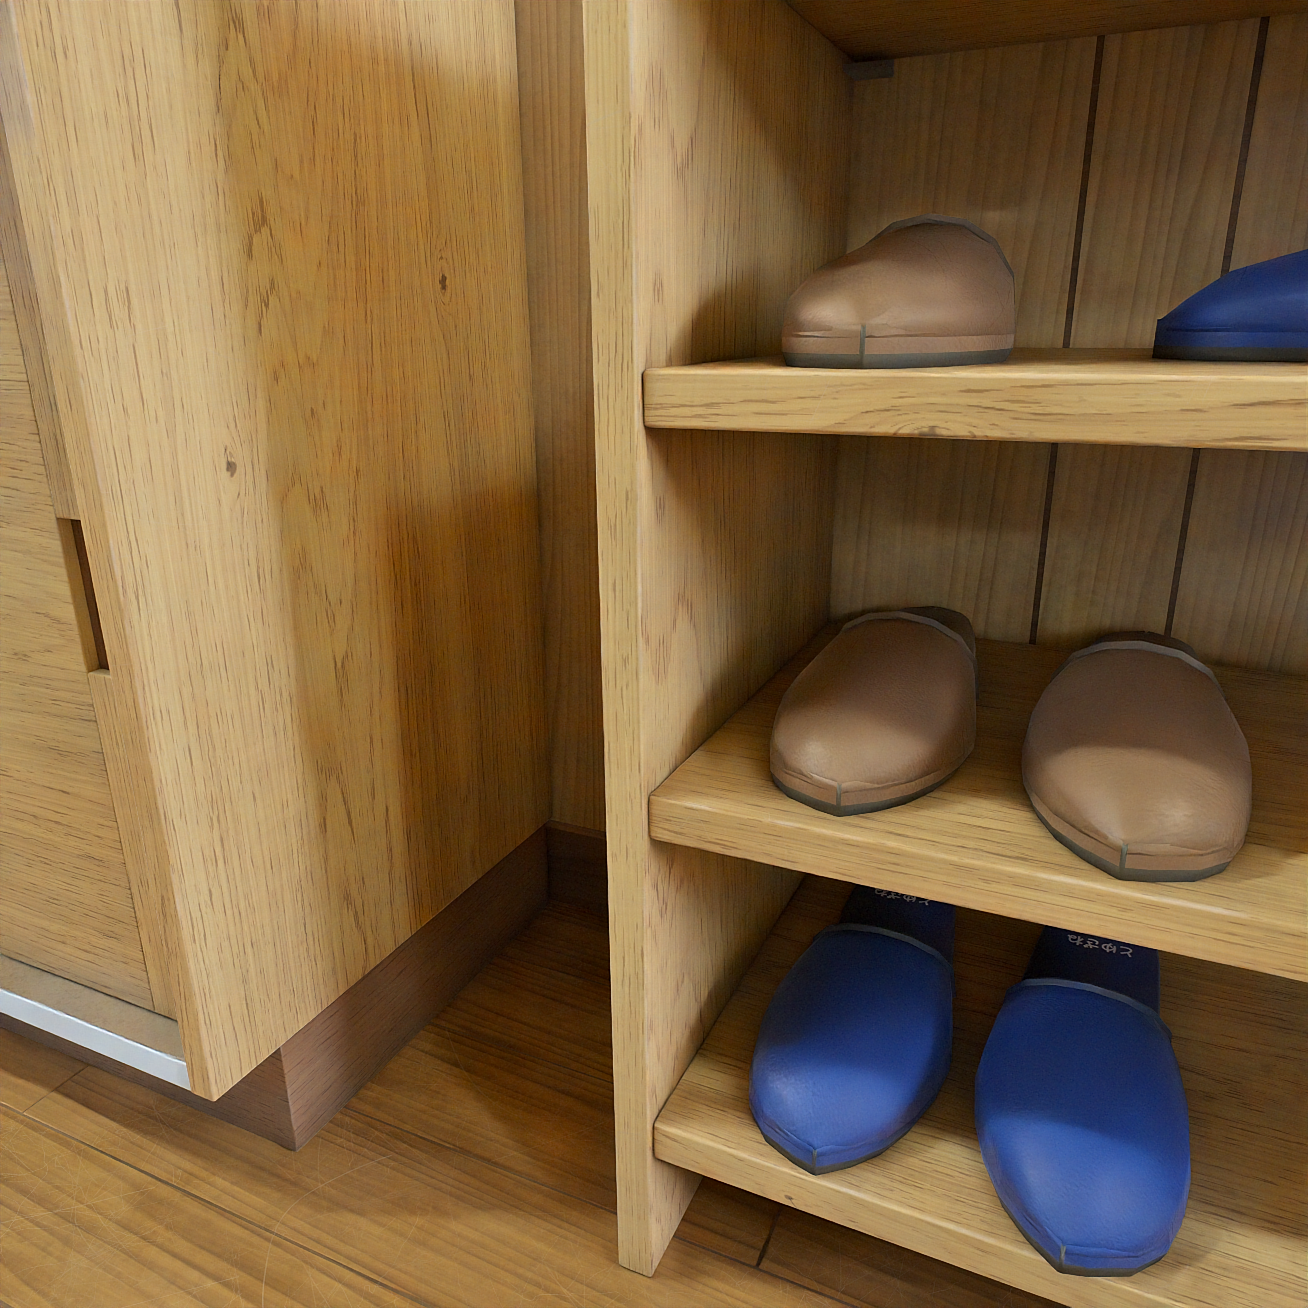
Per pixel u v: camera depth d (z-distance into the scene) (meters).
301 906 0.583
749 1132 0.491
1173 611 0.603
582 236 0.691
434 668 0.671
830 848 0.410
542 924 0.839
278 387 0.519
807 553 0.623
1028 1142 0.443
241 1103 0.619
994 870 0.382
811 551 0.630
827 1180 0.464
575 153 0.676
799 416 0.363
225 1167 0.600
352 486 0.578
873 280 0.369
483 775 0.742
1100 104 0.544
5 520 0.507
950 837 0.402
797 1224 0.558
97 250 0.421
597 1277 0.528
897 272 0.370
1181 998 0.584
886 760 0.420
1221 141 0.527
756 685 0.563
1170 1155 0.435
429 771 0.680
